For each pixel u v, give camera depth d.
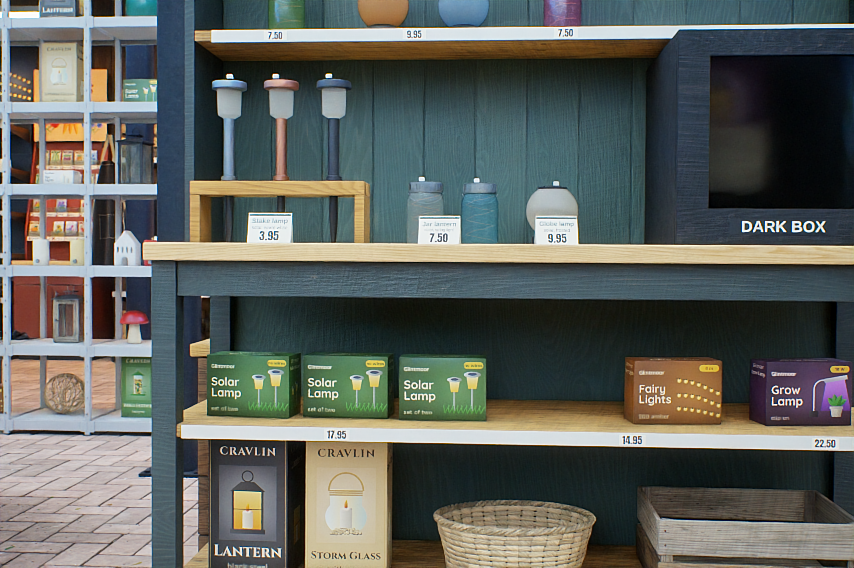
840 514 2.050
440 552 2.271
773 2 2.279
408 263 1.925
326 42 2.158
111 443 4.439
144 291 5.269
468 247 1.895
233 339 2.382
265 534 2.057
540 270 1.908
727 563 2.165
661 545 1.959
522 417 2.081
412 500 2.367
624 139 2.310
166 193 3.782
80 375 6.996
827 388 1.994
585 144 2.316
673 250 1.869
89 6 4.575
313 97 2.357
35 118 4.974
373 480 2.043
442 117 2.337
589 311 2.328
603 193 2.316
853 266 1.868
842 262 1.849
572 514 2.175
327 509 2.047
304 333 2.375
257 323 2.383
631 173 2.314
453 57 2.309
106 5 8.334
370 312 2.363
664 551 1.959
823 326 2.293
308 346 2.375
